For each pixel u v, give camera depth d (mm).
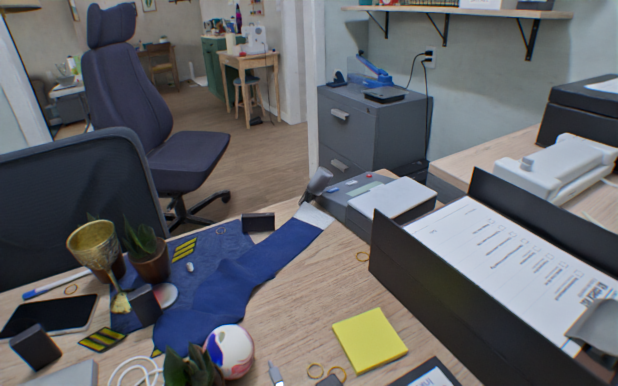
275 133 3118
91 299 475
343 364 384
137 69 1566
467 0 1066
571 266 398
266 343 417
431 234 485
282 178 2328
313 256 564
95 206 546
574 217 412
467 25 1292
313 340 418
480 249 447
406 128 1587
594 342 289
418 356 384
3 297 488
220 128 3342
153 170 1436
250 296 491
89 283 518
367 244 583
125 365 386
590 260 405
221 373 323
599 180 619
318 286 503
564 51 983
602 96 618
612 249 377
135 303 408
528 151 760
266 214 615
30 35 3913
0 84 1139
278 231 626
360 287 495
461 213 527
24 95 1190
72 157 510
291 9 2749
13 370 376
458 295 348
